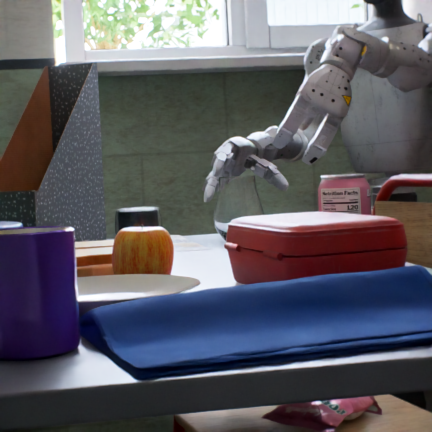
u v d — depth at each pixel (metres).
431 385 0.693
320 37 2.683
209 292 0.841
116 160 2.497
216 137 2.540
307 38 2.677
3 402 0.641
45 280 0.745
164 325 0.793
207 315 0.810
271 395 0.673
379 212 1.817
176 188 2.527
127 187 2.505
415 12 2.752
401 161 1.937
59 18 23.005
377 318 0.819
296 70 2.569
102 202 1.755
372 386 0.686
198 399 0.664
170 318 0.802
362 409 1.571
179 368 0.685
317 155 1.641
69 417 0.649
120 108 2.493
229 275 1.218
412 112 1.914
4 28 2.434
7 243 0.738
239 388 0.669
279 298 0.843
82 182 1.686
